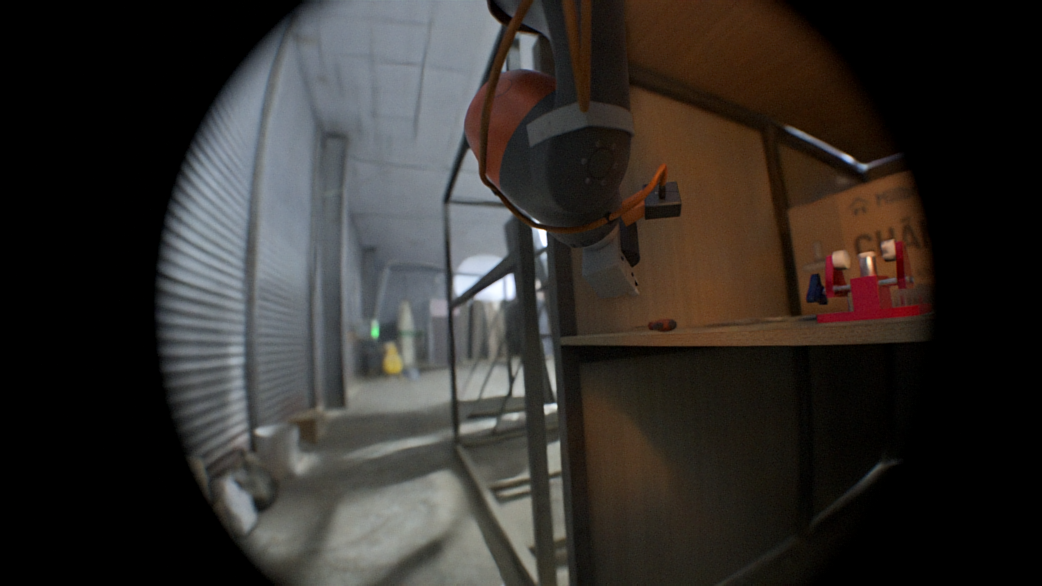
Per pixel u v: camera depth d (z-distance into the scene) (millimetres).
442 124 5118
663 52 976
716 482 1042
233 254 2244
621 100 280
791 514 1198
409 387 6855
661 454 963
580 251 923
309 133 4285
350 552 1345
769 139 1313
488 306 13330
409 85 4174
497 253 13656
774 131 1330
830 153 1557
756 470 1126
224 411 1981
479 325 13119
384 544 1424
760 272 1229
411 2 2948
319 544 1386
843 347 1453
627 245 443
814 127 1373
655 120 1093
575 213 331
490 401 4853
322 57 3440
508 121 299
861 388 1510
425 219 9254
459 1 3021
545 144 279
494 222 9924
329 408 4706
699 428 1031
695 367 1047
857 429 1469
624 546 886
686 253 1080
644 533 916
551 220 378
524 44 3685
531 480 1052
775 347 1224
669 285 1037
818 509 1285
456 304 2343
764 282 1233
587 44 235
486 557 1331
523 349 1081
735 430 1096
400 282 15577
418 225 9689
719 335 412
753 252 1224
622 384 933
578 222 380
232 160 2116
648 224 1029
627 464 915
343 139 5120
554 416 3737
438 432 3359
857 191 838
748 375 1146
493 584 1159
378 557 1321
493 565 1276
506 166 316
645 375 967
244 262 2466
